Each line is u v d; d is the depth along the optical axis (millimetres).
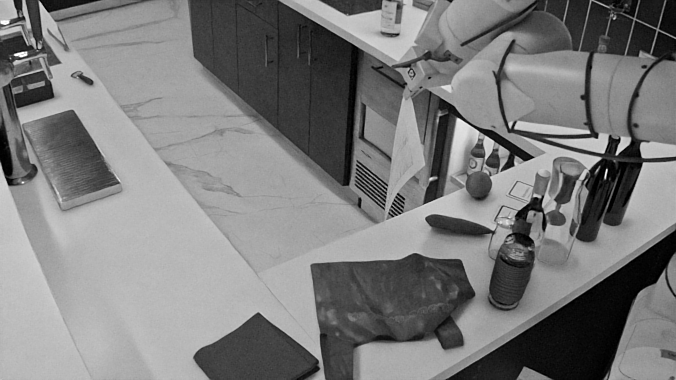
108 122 2003
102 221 1614
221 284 1461
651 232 1681
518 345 1464
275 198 3213
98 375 1231
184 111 3858
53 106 2076
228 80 3869
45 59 1500
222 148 3551
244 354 1278
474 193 1735
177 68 4321
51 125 1926
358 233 1628
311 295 1449
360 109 2856
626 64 763
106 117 2028
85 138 1868
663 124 726
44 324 1072
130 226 1605
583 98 791
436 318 1367
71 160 1819
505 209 1731
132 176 1776
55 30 2597
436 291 1428
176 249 1547
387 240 1612
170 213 1655
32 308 1099
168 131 3670
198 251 1545
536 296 1473
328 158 3168
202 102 3954
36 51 1476
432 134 2383
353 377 1270
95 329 1327
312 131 3215
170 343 1313
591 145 2030
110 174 1729
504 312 1429
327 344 1335
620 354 891
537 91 835
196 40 4100
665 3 2057
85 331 1320
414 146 1216
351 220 3103
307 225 3058
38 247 1520
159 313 1378
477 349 1340
